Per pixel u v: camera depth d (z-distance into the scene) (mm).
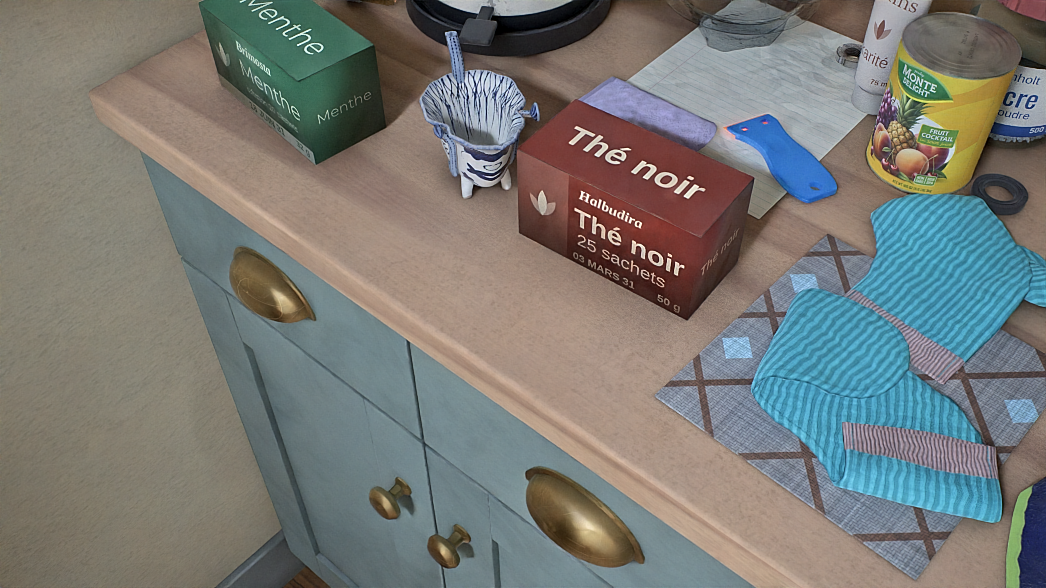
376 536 1100
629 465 577
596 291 665
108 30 820
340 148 761
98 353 981
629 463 577
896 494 547
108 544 1132
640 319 649
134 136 802
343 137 757
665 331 642
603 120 665
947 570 531
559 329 644
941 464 560
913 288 656
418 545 991
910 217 683
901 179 722
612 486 645
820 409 593
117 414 1042
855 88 786
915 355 619
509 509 785
